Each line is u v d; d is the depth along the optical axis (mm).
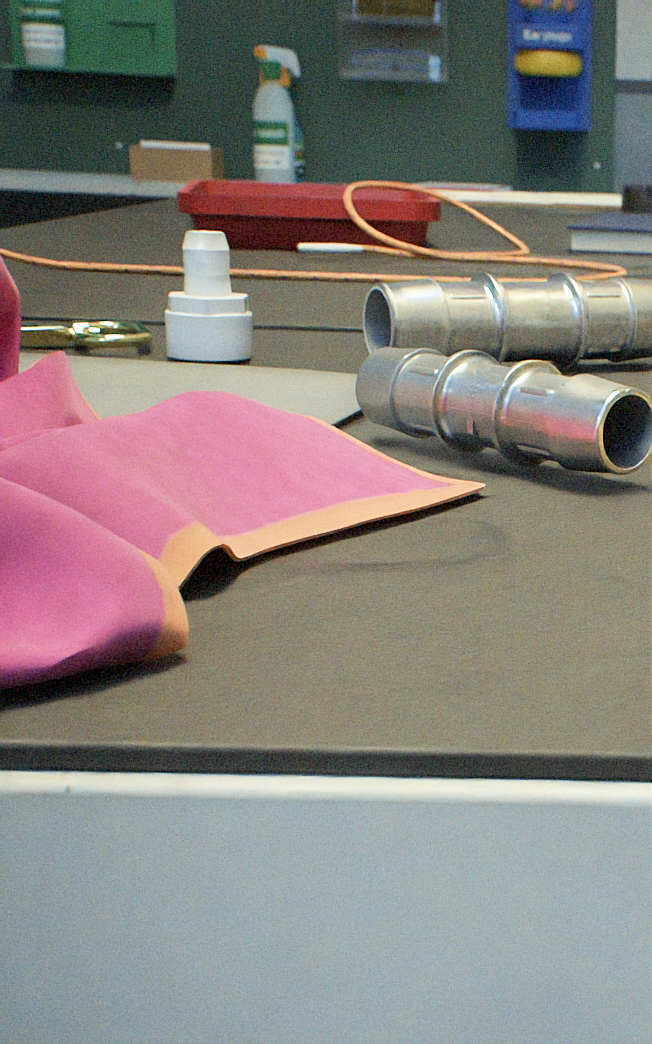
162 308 767
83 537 272
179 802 242
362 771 246
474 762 246
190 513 336
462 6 3443
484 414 435
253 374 560
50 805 242
